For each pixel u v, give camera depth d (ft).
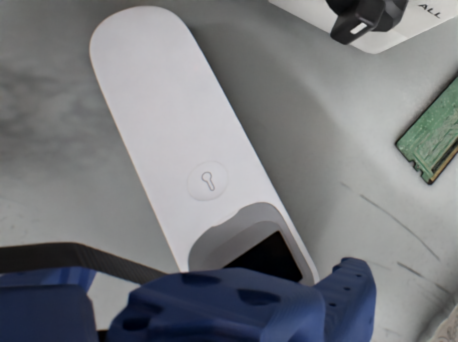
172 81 0.506
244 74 0.627
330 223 0.625
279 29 0.666
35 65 0.524
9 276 0.276
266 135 0.618
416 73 0.751
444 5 0.439
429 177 0.702
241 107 0.613
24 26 0.529
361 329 0.285
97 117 0.538
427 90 0.752
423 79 0.754
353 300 0.285
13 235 0.478
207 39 0.617
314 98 0.662
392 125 0.706
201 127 0.493
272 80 0.642
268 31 0.658
